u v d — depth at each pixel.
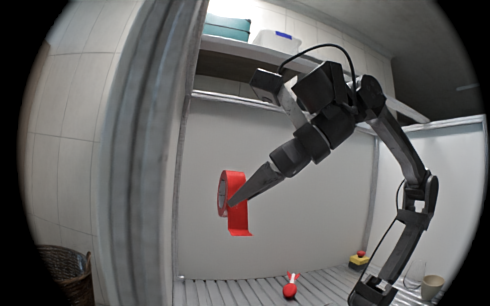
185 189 0.638
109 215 0.062
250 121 0.713
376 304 0.289
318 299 0.553
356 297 0.347
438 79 1.976
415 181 0.354
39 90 0.871
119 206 0.063
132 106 0.066
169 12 0.075
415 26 1.274
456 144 0.483
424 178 0.347
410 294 0.455
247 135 0.708
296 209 0.754
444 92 2.232
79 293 0.588
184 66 0.360
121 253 0.062
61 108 0.958
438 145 0.568
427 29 1.223
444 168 0.531
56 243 0.880
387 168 0.825
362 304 0.320
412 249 0.332
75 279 0.589
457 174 0.469
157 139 0.069
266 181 0.293
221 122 0.683
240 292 0.584
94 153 1.047
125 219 0.064
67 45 0.948
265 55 0.398
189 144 0.648
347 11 1.449
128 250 0.063
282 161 0.279
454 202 0.463
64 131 0.969
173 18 0.075
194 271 0.628
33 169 0.851
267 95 0.347
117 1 1.074
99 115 1.064
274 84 0.322
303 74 2.965
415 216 0.351
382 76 1.841
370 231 0.857
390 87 1.876
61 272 0.736
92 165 1.039
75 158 0.997
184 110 0.628
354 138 0.859
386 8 1.227
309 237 0.769
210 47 0.379
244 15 1.390
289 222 0.743
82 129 1.020
